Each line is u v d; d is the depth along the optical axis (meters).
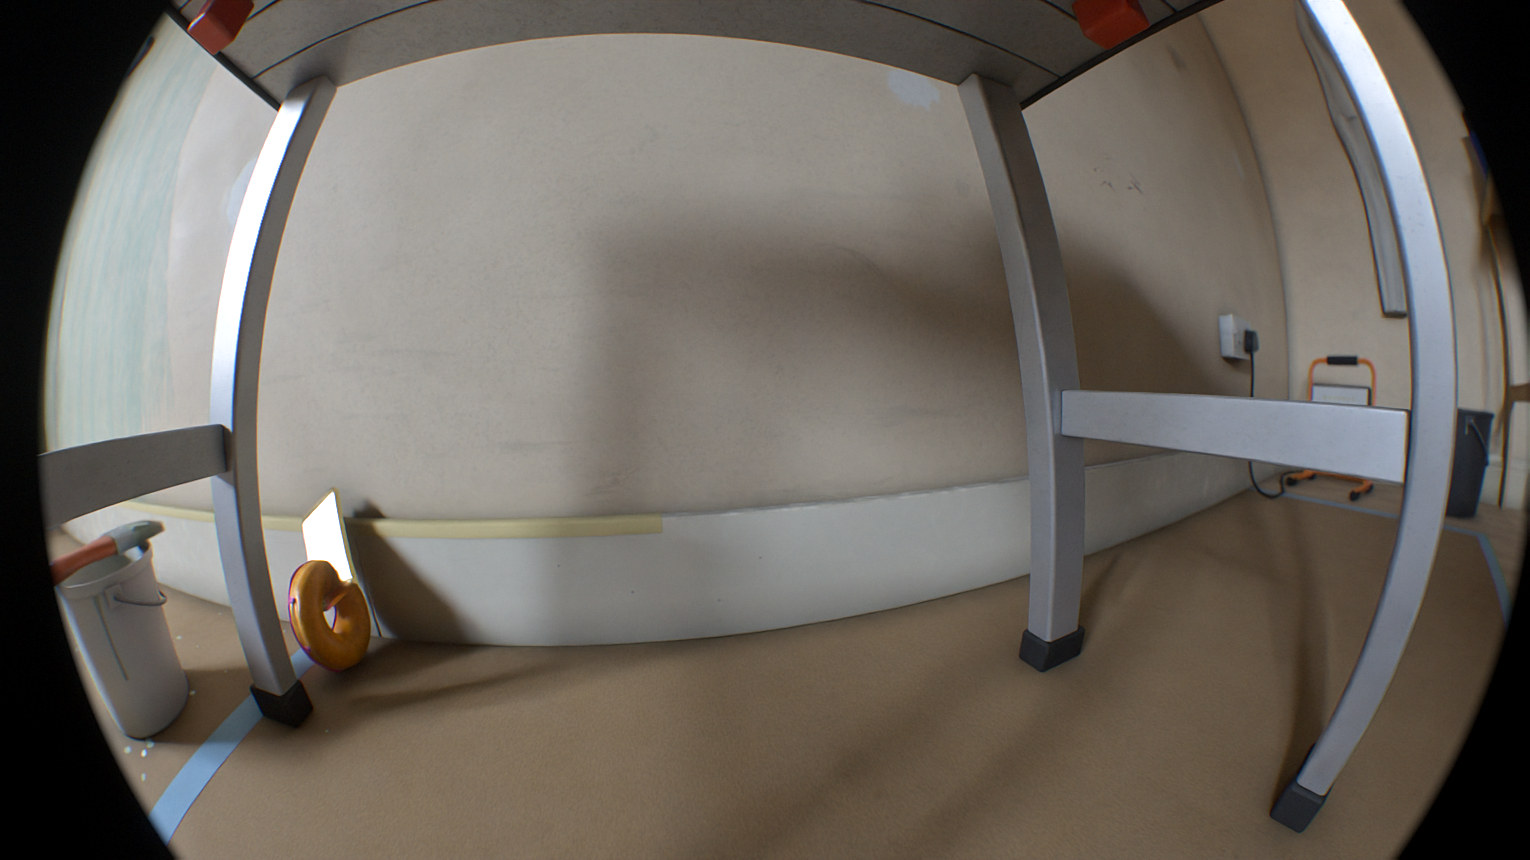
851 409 0.452
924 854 0.163
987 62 0.244
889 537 0.455
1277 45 0.488
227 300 0.132
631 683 0.330
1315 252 0.687
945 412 0.482
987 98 0.260
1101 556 0.537
